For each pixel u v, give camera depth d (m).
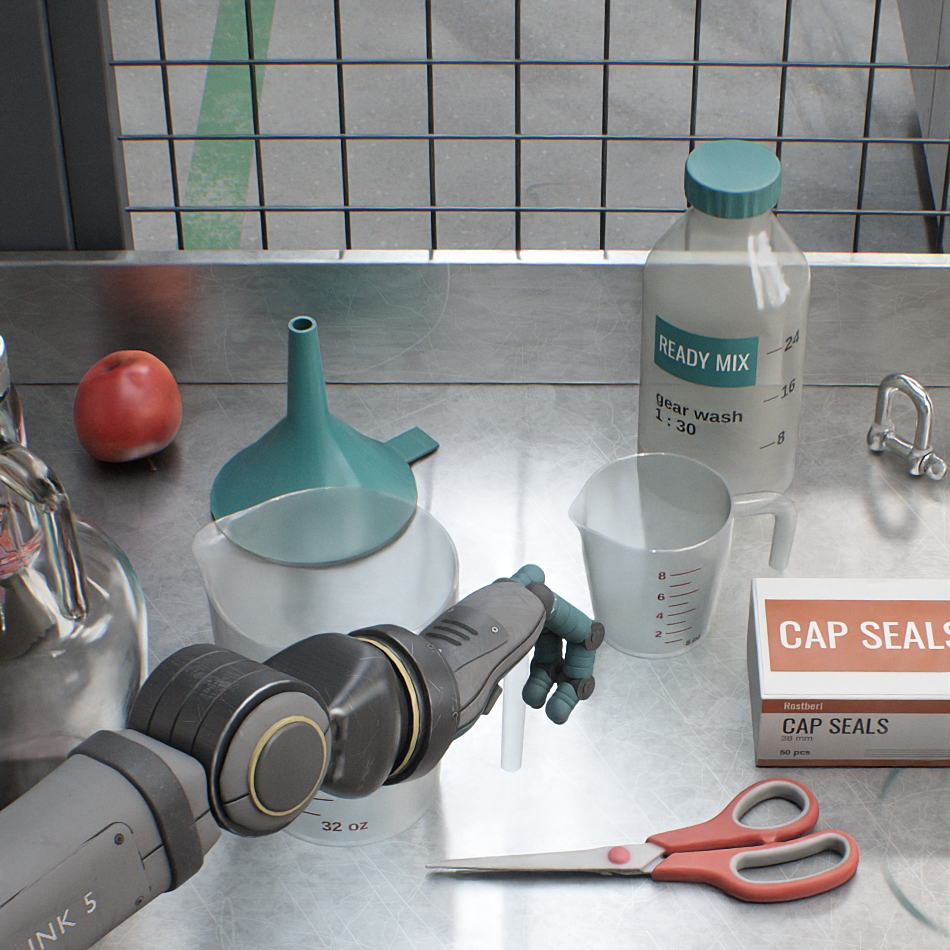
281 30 3.635
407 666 1.116
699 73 3.571
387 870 1.373
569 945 1.341
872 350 1.634
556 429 1.620
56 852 0.997
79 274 1.587
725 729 1.447
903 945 1.344
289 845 1.384
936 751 1.420
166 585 1.520
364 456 1.544
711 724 1.449
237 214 3.328
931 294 1.605
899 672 1.405
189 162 3.408
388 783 1.137
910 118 3.503
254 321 1.613
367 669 1.096
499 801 1.408
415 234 3.302
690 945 1.342
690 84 3.551
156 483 1.581
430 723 1.116
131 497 1.572
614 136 1.572
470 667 1.153
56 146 1.544
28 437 1.609
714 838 1.377
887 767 1.429
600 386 1.650
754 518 1.567
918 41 3.129
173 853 1.032
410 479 1.578
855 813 1.406
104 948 1.334
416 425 1.621
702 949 1.340
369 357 1.633
